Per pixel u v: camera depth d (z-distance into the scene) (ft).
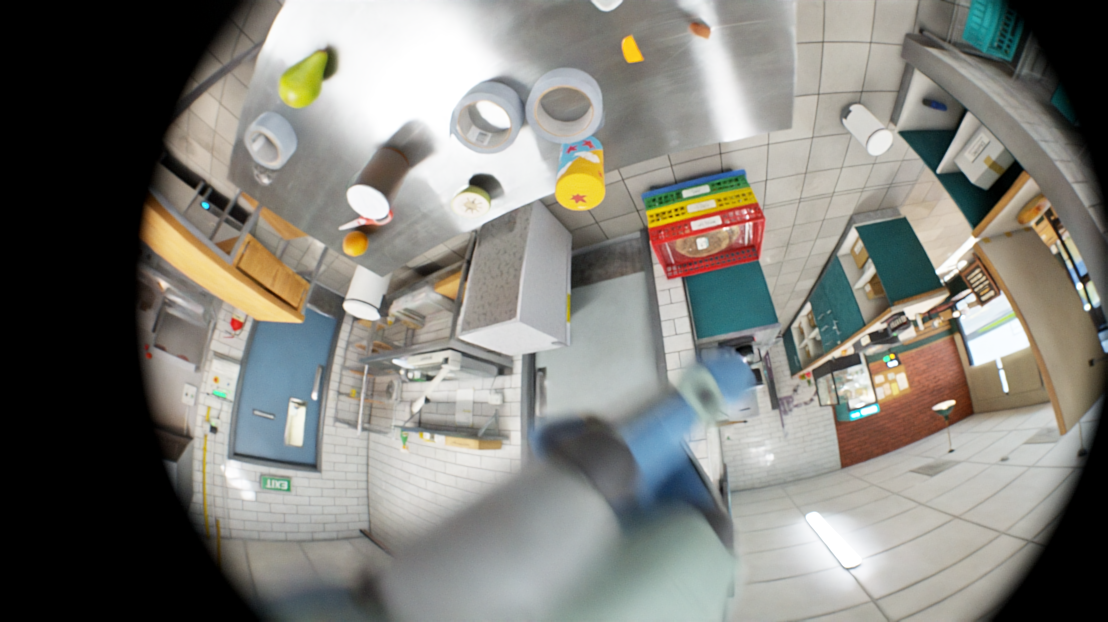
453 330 4.896
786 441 13.948
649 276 6.015
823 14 2.065
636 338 5.835
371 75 0.760
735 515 9.994
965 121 1.682
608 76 1.078
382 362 5.767
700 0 0.734
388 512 5.764
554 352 6.364
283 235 2.802
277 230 2.647
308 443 5.076
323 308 6.936
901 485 6.576
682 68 1.047
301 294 2.525
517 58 0.931
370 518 5.896
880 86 2.836
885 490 6.912
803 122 3.879
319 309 6.762
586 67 1.025
